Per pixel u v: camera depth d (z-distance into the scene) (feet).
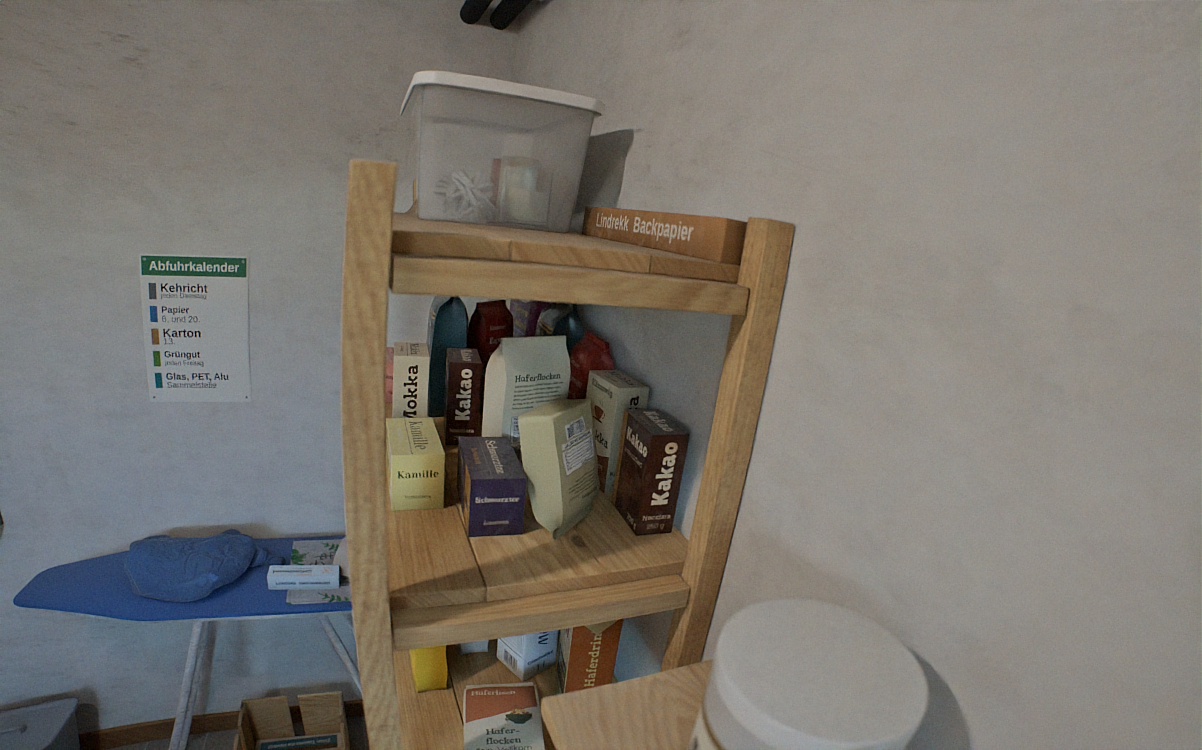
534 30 4.542
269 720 5.681
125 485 4.742
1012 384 1.118
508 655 2.863
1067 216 0.986
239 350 4.894
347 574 4.997
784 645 1.153
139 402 4.613
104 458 4.594
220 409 4.976
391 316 5.443
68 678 4.980
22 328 4.030
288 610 4.406
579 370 2.871
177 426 4.831
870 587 1.474
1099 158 0.918
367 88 4.694
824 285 1.659
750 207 1.975
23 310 3.999
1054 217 1.012
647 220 2.287
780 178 1.824
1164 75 0.819
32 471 4.350
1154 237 0.842
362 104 4.723
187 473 4.987
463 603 1.819
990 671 1.117
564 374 2.636
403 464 2.161
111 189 4.032
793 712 0.963
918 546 1.339
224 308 4.728
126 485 4.747
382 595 1.561
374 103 4.764
